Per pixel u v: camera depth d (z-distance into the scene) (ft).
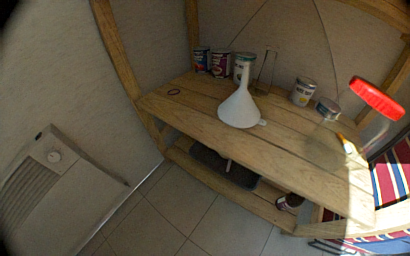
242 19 1.092
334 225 0.681
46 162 0.530
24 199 0.359
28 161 0.412
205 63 1.496
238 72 1.258
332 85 0.993
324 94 1.112
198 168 1.872
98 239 1.295
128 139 1.508
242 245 1.417
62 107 0.686
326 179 0.598
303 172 0.646
